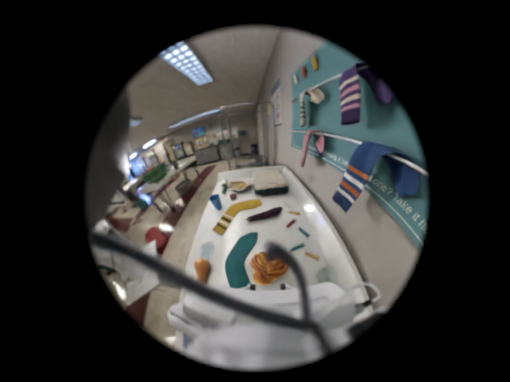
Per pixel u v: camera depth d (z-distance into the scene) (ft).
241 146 15.101
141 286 0.508
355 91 0.234
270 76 2.189
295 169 2.588
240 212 1.883
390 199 0.344
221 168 11.853
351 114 0.390
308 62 0.514
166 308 1.266
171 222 4.982
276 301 0.218
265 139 6.557
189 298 0.175
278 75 1.634
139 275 0.598
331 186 1.264
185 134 11.942
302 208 1.790
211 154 13.931
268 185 2.199
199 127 11.762
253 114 11.614
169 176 4.889
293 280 0.867
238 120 12.076
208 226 1.639
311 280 0.816
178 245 3.724
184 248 3.632
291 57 0.723
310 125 1.337
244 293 0.284
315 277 0.832
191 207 6.107
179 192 7.755
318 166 1.527
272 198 2.145
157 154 12.685
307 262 1.016
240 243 1.346
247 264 1.100
